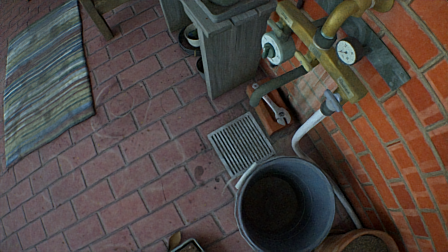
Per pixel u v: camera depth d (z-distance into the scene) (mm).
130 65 962
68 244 724
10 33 1084
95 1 799
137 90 923
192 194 800
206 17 494
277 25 420
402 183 462
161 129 872
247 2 507
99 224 755
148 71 950
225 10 497
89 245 729
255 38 661
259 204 784
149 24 1035
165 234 753
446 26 213
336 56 352
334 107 372
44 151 838
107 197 789
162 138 861
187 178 816
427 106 316
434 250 396
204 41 547
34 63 980
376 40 358
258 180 810
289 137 863
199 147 851
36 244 711
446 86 260
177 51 982
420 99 326
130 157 837
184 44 993
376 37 354
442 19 214
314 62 399
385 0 286
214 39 562
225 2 485
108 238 741
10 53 1013
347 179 724
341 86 355
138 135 864
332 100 370
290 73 428
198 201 792
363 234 515
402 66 334
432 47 256
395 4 280
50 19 1079
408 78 329
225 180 817
